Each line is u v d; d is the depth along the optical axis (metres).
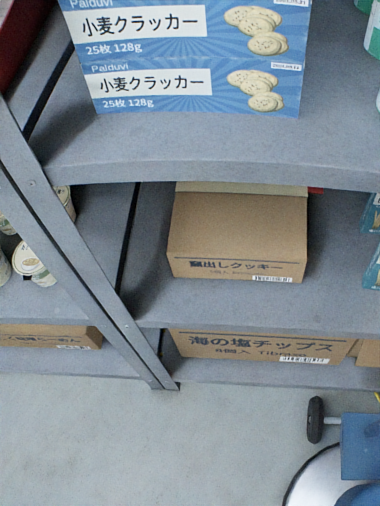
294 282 0.763
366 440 1.119
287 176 0.374
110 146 0.360
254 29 0.270
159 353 1.172
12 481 1.173
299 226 0.695
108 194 0.807
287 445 1.214
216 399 1.242
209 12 0.255
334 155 0.359
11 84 0.392
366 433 1.097
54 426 1.215
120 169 0.367
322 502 1.087
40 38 0.415
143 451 1.204
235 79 0.327
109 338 0.828
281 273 0.733
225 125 0.366
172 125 0.366
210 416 1.230
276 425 1.227
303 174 0.370
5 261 0.731
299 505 1.096
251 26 0.267
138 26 0.268
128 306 0.750
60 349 1.146
